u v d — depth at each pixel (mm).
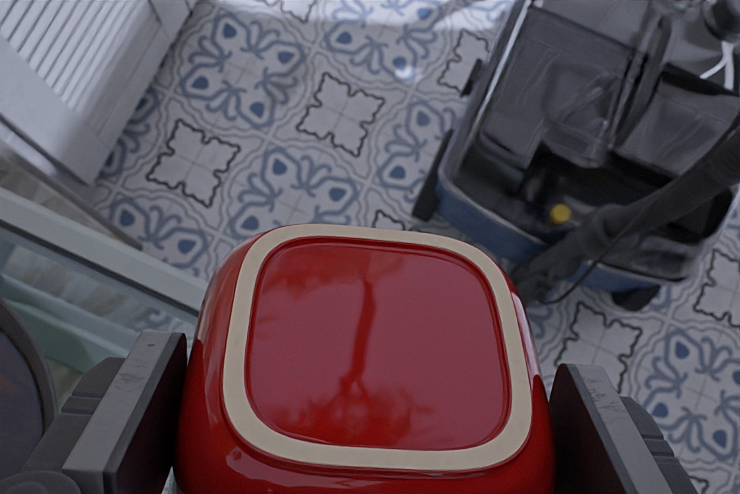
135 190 1223
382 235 131
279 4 1310
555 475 113
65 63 928
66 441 96
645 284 1068
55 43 893
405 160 1267
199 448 101
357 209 1243
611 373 1218
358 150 1265
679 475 103
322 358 111
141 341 114
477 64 1025
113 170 1227
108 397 100
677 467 104
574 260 847
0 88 816
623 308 1163
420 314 121
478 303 125
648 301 1114
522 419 107
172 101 1259
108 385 108
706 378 1228
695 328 1244
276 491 97
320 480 98
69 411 102
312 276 123
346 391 108
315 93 1281
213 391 105
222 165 1242
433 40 1317
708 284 1261
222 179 1237
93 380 109
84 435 92
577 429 112
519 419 107
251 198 1234
